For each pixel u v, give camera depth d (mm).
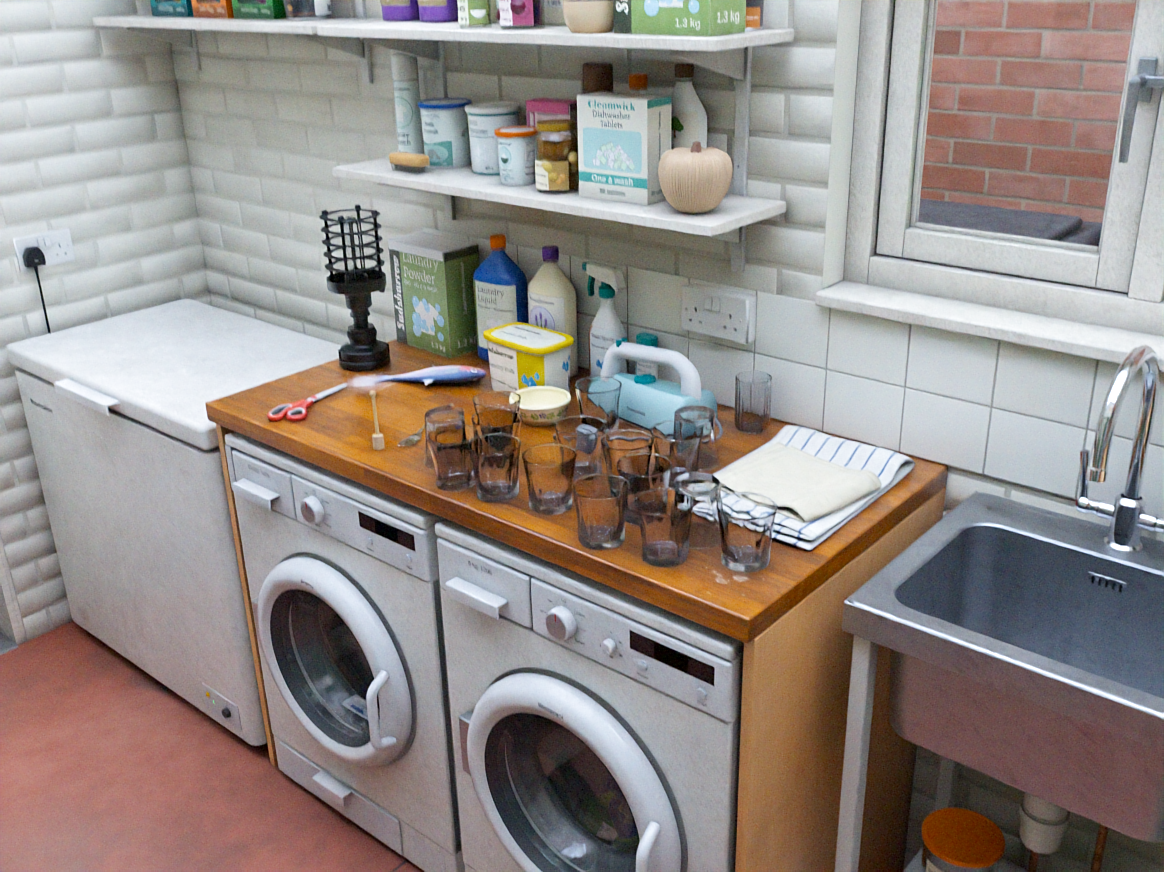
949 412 1890
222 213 3154
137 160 3070
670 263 2182
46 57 2828
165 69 3069
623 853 1963
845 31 1835
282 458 2171
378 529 2015
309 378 2401
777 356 2081
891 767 2069
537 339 2231
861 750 1683
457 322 2481
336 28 2241
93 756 2695
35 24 2790
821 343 2011
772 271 2037
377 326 2850
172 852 2399
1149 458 1699
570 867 1946
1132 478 1668
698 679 1601
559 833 2009
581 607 1719
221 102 2991
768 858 1741
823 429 2065
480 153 2243
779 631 1580
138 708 2864
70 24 2853
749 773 1617
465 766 2024
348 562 2126
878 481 1816
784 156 1948
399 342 2608
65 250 2974
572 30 1886
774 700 1622
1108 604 1709
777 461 1887
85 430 2710
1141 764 1422
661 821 1709
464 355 2513
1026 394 1793
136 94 3024
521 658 1865
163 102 3087
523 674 1855
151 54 3032
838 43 1827
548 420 2115
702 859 1724
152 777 2621
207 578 2526
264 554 2331
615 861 1950
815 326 2008
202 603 2583
